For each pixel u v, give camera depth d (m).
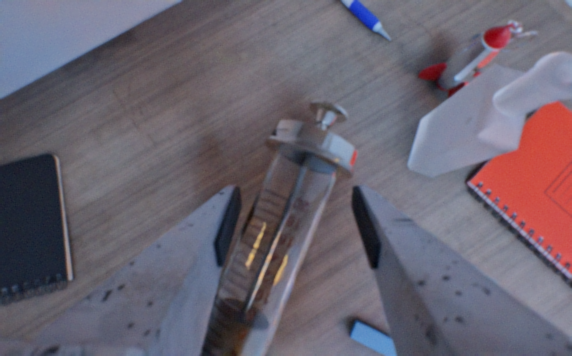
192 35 0.284
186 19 0.288
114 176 0.260
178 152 0.262
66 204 0.256
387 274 0.070
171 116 0.269
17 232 0.247
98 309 0.051
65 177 0.261
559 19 0.277
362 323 0.226
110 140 0.266
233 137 0.264
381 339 0.222
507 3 0.282
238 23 0.285
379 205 0.087
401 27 0.280
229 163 0.259
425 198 0.249
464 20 0.280
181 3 0.291
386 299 0.071
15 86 0.279
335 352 0.229
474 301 0.050
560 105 0.256
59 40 0.263
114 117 0.270
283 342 0.231
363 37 0.279
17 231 0.247
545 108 0.256
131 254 0.247
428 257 0.062
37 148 0.266
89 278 0.244
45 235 0.246
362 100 0.267
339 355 0.228
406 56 0.274
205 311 0.070
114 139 0.266
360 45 0.278
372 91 0.268
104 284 0.057
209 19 0.287
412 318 0.055
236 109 0.269
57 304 0.240
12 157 0.265
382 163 0.256
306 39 0.280
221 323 0.083
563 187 0.241
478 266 0.238
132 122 0.269
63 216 0.250
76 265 0.246
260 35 0.282
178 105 0.271
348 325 0.232
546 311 0.230
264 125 0.265
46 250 0.243
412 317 0.055
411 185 0.251
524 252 0.239
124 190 0.257
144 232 0.250
